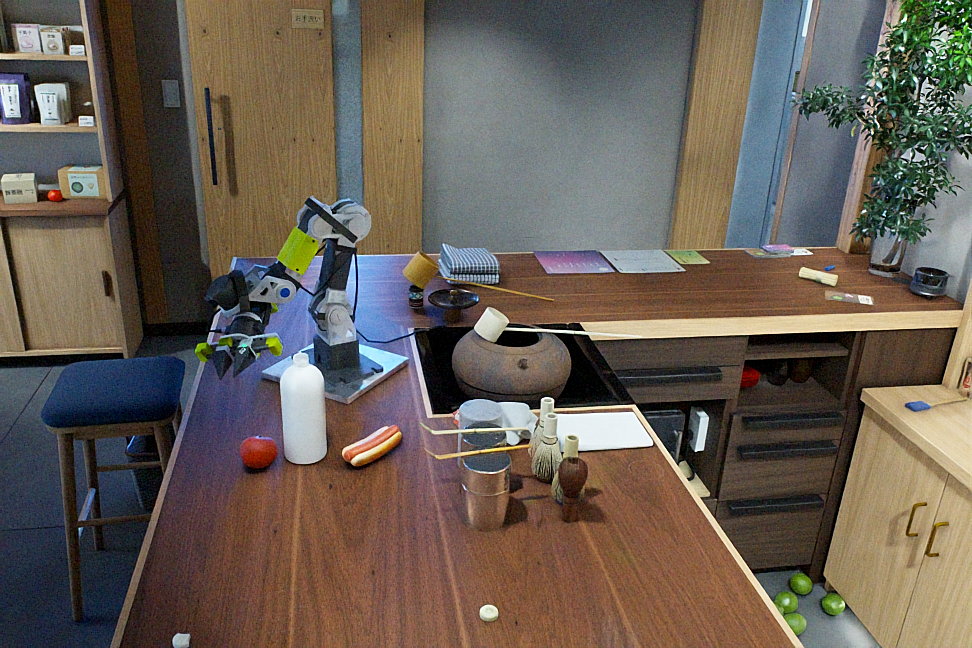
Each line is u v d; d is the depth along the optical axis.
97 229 3.678
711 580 1.252
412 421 1.654
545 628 1.148
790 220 3.279
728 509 2.507
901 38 2.275
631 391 2.283
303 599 1.182
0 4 3.544
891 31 2.472
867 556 2.415
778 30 4.162
